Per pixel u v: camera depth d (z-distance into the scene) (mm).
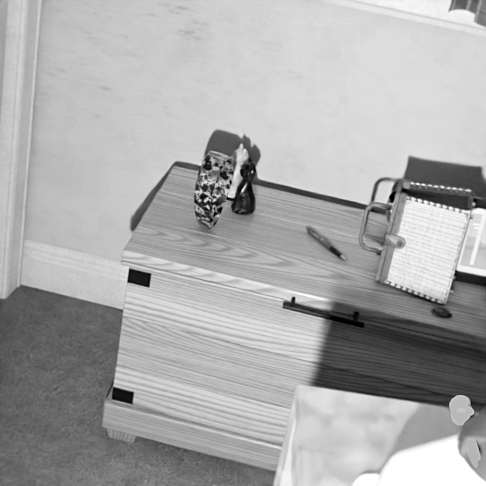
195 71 2328
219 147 2399
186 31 2291
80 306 2605
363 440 1092
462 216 1890
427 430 1126
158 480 2102
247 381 2056
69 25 2334
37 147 2483
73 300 2623
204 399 2094
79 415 2237
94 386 2333
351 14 2210
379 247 2142
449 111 2264
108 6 2298
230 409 2094
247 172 2123
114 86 2379
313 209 2246
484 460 898
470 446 901
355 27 2220
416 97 2264
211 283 1954
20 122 2372
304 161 2376
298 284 1955
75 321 2544
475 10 2091
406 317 1916
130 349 2073
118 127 2422
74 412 2243
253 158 2396
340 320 1894
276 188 2419
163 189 2209
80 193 2517
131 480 2088
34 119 2452
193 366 2064
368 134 2320
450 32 2189
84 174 2493
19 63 2294
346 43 2239
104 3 2297
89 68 2371
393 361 1976
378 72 2254
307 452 1060
